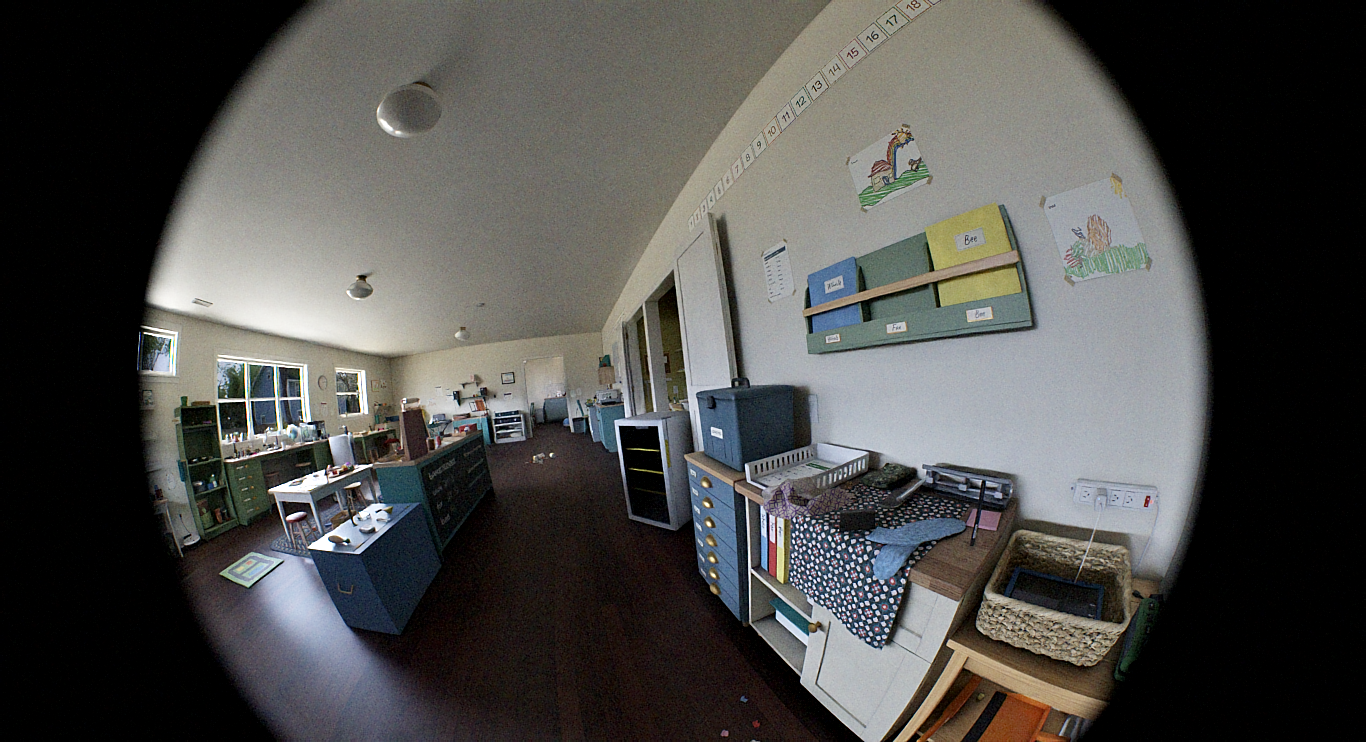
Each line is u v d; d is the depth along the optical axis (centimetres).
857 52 50.7
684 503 223.7
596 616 123.0
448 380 677.3
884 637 39.0
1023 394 41.3
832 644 56.8
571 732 54.0
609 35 68.6
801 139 93.3
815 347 105.9
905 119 51.0
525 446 624.4
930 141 47.5
